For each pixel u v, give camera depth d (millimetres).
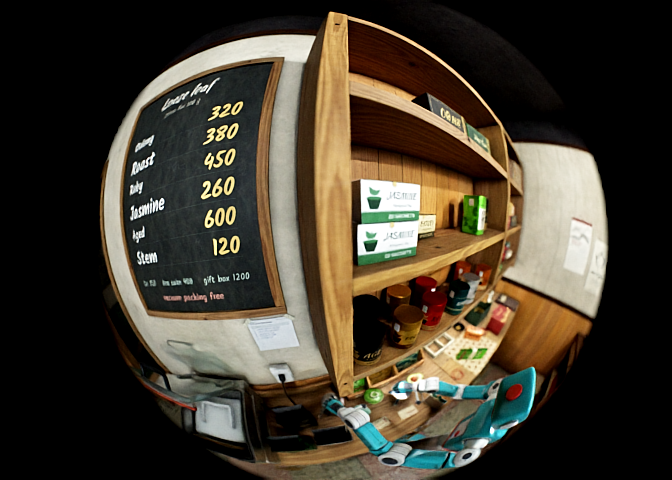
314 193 176
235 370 387
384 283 250
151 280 202
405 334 359
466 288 464
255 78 221
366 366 331
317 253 196
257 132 285
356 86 157
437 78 281
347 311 229
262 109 262
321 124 154
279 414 293
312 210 196
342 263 207
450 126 244
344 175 181
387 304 506
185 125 177
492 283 615
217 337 345
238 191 305
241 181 302
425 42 281
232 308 348
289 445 171
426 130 257
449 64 406
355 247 271
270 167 333
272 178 342
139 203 148
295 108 311
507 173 468
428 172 518
